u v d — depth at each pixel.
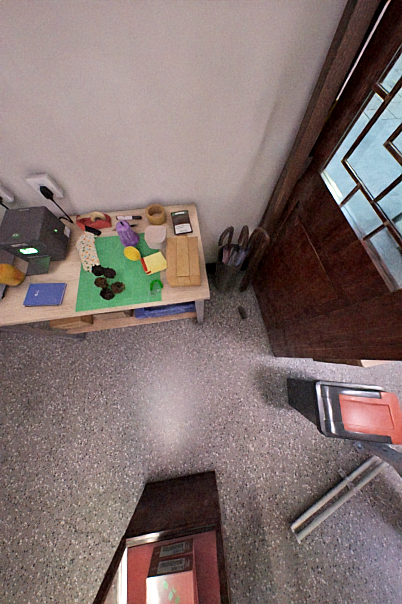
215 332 1.463
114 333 1.452
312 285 0.825
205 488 0.998
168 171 0.740
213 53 0.465
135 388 1.308
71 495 1.092
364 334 0.600
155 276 0.753
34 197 0.763
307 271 0.843
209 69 0.490
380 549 1.020
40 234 0.657
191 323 1.488
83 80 0.477
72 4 0.377
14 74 0.452
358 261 0.579
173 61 0.468
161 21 0.411
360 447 1.165
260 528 1.047
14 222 0.666
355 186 0.559
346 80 0.552
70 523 1.047
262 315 1.492
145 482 1.117
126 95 0.515
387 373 1.361
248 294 1.588
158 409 1.261
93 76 0.473
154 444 1.188
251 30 0.440
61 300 0.709
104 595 0.600
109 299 0.691
